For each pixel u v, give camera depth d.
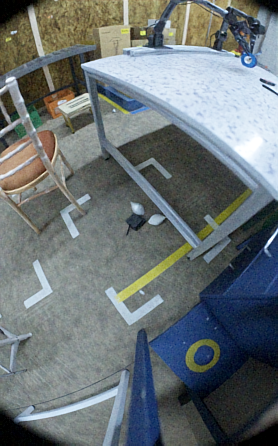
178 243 1.040
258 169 0.302
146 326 0.828
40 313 0.816
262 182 0.307
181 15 1.388
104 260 0.983
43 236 1.030
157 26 0.537
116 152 1.069
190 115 0.370
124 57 0.649
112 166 1.289
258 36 1.982
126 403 0.599
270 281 0.302
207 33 1.861
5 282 0.871
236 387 0.459
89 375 0.674
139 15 1.225
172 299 0.896
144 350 0.472
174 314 0.859
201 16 1.465
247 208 0.411
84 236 1.042
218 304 0.553
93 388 0.635
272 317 0.286
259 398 0.309
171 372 0.703
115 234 1.055
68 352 0.729
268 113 0.436
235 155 0.332
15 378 0.572
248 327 0.424
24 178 0.642
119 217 1.105
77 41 1.237
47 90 1.589
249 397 0.349
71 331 0.789
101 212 1.117
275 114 0.443
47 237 1.028
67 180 1.228
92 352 0.744
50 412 0.386
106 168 1.280
